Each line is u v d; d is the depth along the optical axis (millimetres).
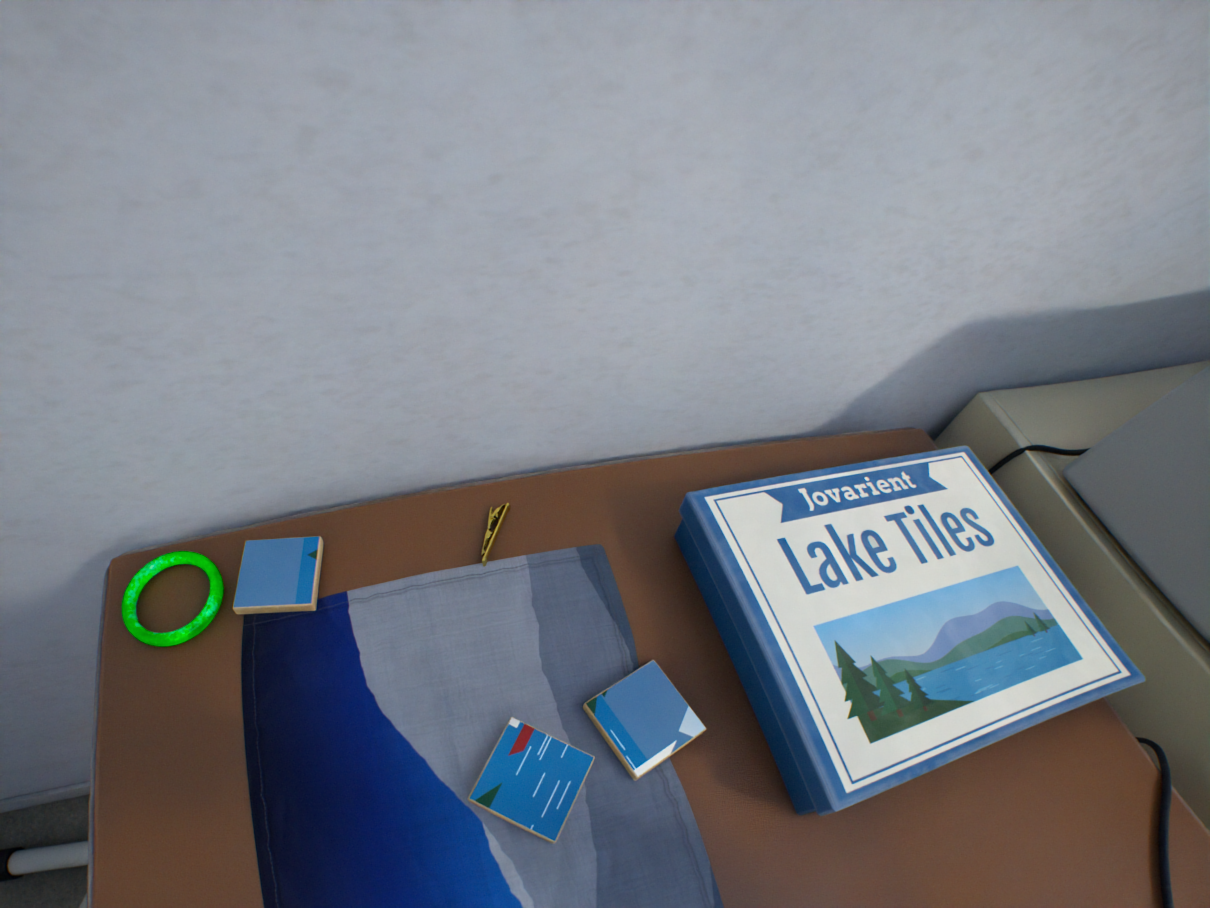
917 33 262
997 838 347
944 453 435
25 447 340
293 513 480
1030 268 420
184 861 311
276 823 325
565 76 243
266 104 226
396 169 263
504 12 219
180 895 303
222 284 290
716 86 261
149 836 315
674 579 418
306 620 383
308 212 270
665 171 295
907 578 374
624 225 320
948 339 475
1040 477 495
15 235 243
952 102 294
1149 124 341
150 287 279
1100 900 333
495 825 334
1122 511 440
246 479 429
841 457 488
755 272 371
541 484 447
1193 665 413
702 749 364
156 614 378
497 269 329
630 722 357
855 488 407
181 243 265
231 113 225
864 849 340
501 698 369
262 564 390
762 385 482
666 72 251
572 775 341
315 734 350
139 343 305
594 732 363
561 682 376
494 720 362
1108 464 443
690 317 397
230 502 446
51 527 407
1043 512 500
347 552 410
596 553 422
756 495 395
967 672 345
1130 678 352
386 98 235
